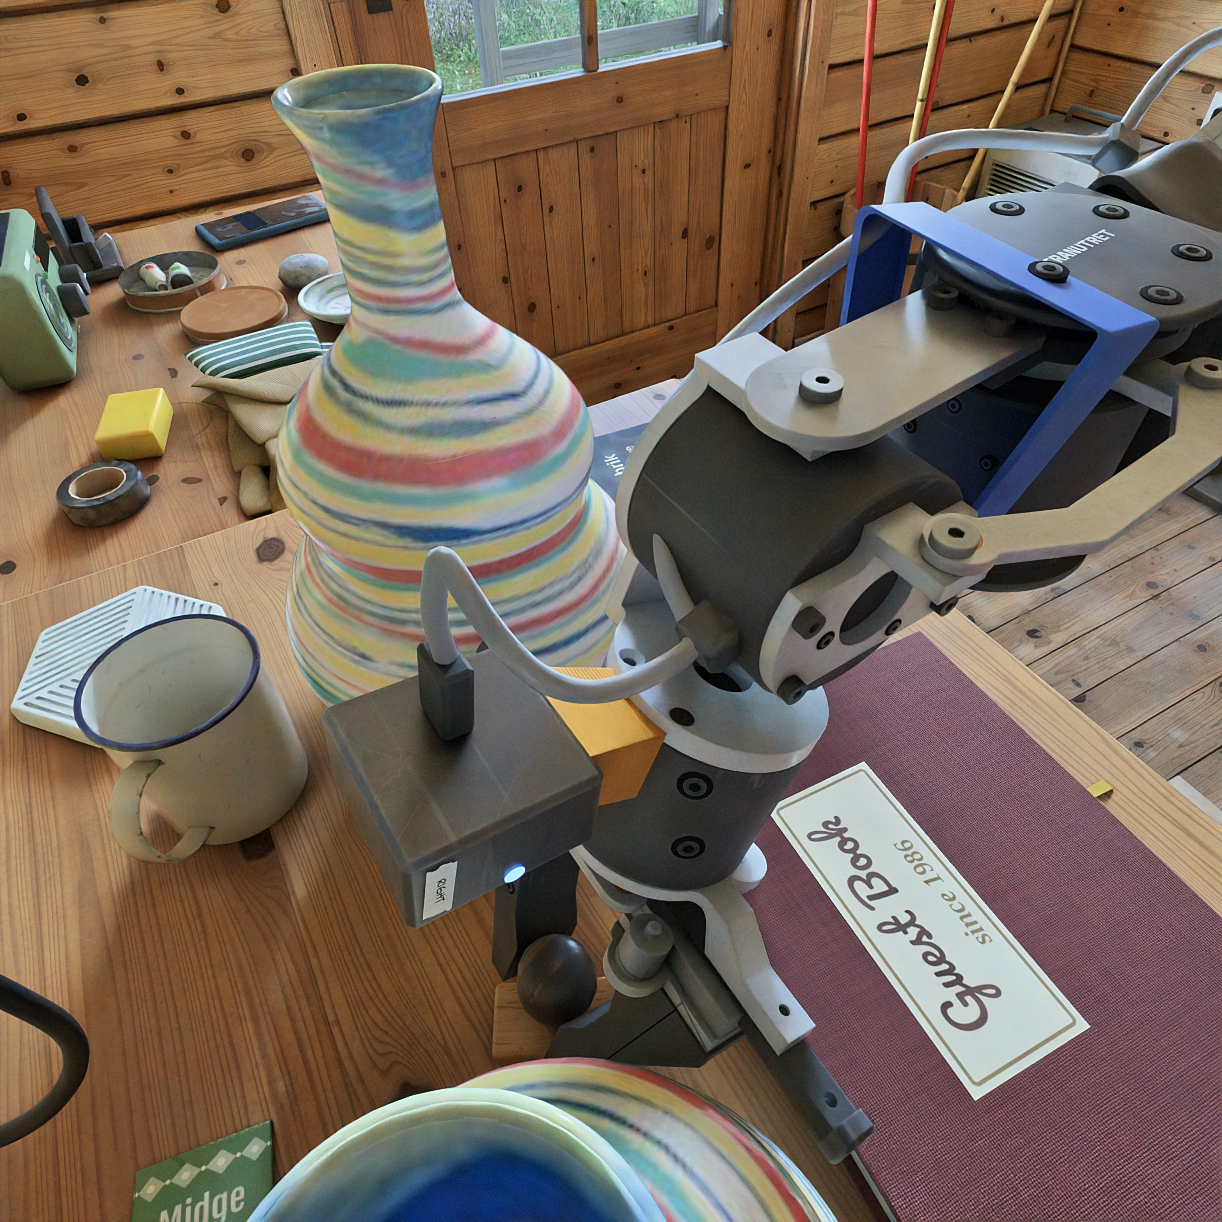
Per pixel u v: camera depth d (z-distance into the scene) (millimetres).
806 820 344
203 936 348
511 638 144
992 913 315
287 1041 319
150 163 1356
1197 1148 263
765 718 197
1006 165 2100
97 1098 308
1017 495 195
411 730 165
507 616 307
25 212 802
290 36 1339
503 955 292
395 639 305
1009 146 244
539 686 147
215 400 722
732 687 213
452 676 153
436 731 165
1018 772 357
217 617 363
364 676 312
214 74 1327
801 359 166
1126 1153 262
